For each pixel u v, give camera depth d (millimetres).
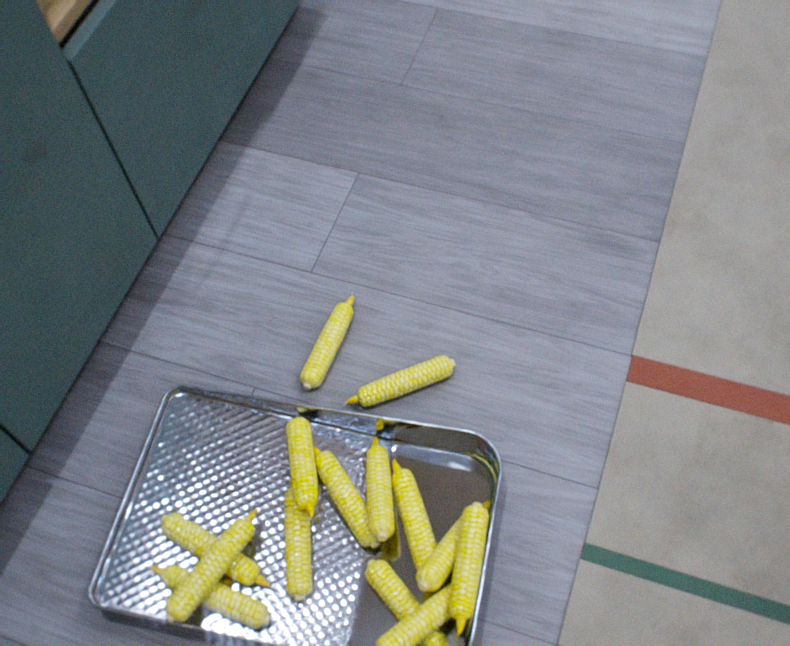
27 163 893
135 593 996
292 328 1203
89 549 1060
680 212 1259
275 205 1314
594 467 1076
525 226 1267
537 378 1142
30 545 1067
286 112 1410
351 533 1047
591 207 1278
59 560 1056
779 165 1292
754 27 1440
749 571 998
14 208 892
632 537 1025
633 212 1269
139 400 1160
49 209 945
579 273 1221
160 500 1049
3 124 847
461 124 1375
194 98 1170
